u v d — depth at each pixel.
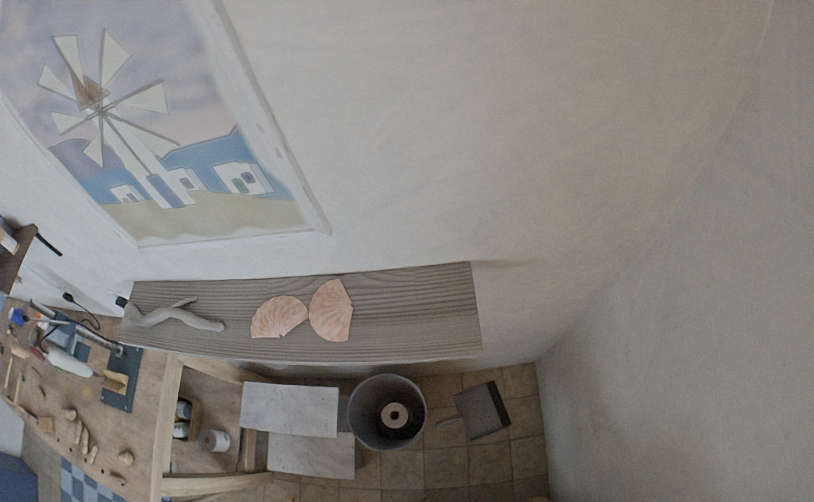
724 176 0.301
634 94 0.273
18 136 0.280
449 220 0.450
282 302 0.542
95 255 0.558
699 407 0.310
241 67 0.247
